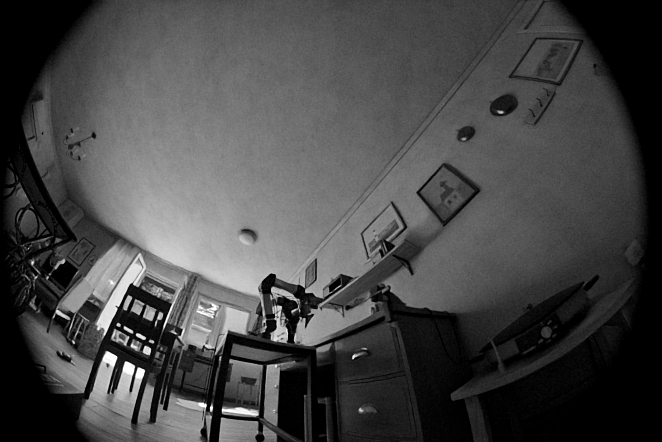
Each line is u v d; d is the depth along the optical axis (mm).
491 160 853
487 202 825
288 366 965
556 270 371
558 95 361
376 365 486
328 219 2425
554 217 434
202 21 781
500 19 599
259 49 1099
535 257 486
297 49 1139
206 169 1834
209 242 2630
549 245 434
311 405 521
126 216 2144
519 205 631
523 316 282
